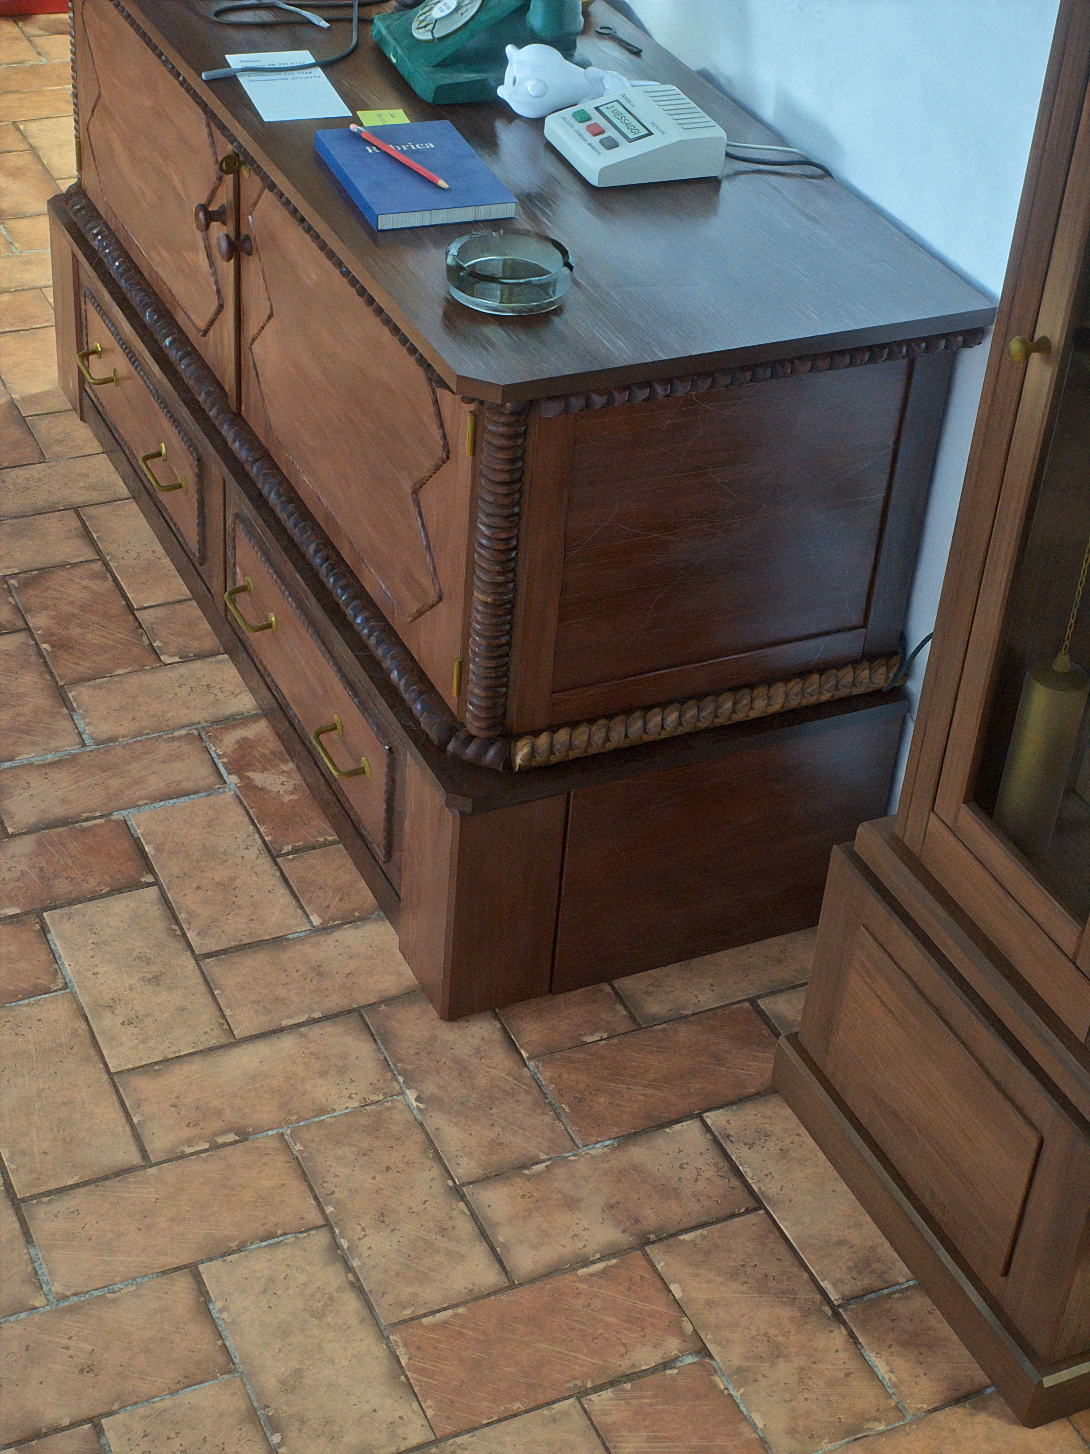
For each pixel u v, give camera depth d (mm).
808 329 2190
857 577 2464
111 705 2951
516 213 2353
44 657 3027
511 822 2398
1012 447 1949
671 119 2446
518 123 2539
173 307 3041
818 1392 2174
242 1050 2479
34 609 3110
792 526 2384
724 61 2670
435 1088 2453
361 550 2547
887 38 2367
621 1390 2161
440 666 2404
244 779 2849
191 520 3054
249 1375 2145
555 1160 2384
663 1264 2283
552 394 2092
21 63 4626
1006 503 1973
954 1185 2196
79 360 3299
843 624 2495
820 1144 2409
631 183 2420
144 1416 2102
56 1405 2105
